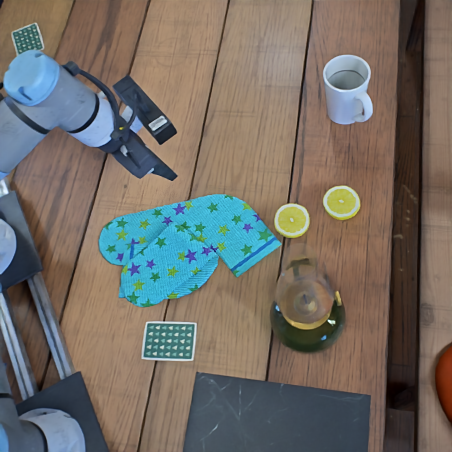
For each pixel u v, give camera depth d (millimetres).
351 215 906
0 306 943
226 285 922
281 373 850
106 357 898
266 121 1048
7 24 1254
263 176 999
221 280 927
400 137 1849
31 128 631
